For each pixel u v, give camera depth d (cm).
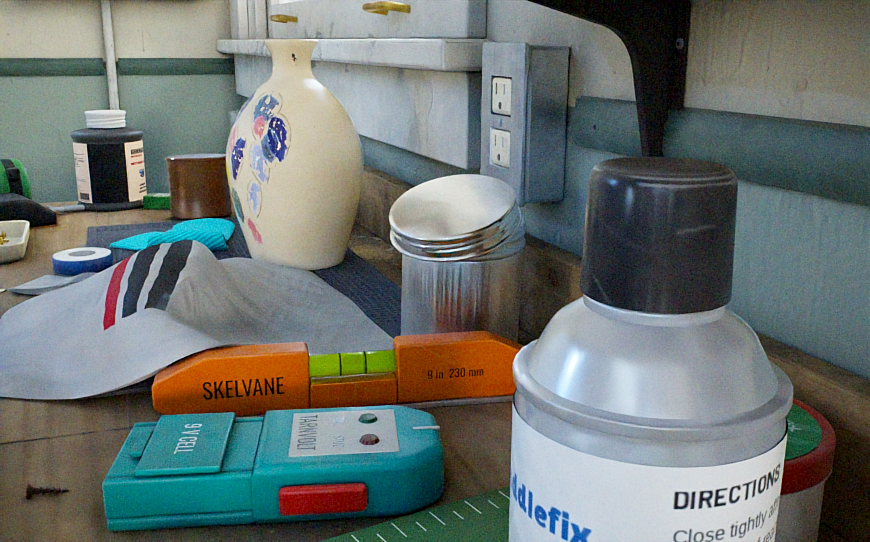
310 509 38.5
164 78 179.1
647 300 18.5
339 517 39.7
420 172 89.5
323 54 101.8
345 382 50.7
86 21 170.9
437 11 76.4
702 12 47.1
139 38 175.4
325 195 78.7
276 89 78.5
